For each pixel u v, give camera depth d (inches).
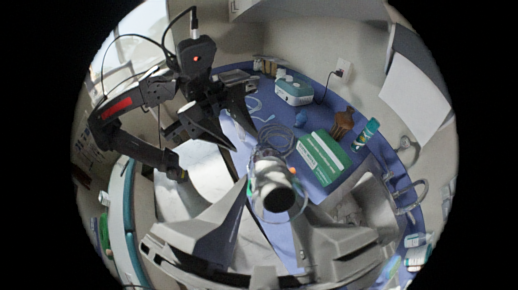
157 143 39.05
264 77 30.62
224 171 15.76
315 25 11.23
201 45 2.82
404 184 7.87
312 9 6.61
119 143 4.42
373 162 13.19
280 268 8.42
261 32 25.38
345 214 14.88
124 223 8.11
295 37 17.82
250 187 11.80
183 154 17.37
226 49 26.91
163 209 11.44
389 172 9.70
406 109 4.34
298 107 20.45
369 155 14.00
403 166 8.21
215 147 18.23
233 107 5.89
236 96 5.33
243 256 9.37
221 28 19.21
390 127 9.90
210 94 5.06
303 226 2.15
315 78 21.14
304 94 18.44
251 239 10.70
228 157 55.36
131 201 13.88
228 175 15.43
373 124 9.67
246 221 11.98
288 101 20.18
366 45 6.47
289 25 16.08
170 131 4.46
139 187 20.27
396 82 4.20
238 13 11.93
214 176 15.26
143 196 20.74
